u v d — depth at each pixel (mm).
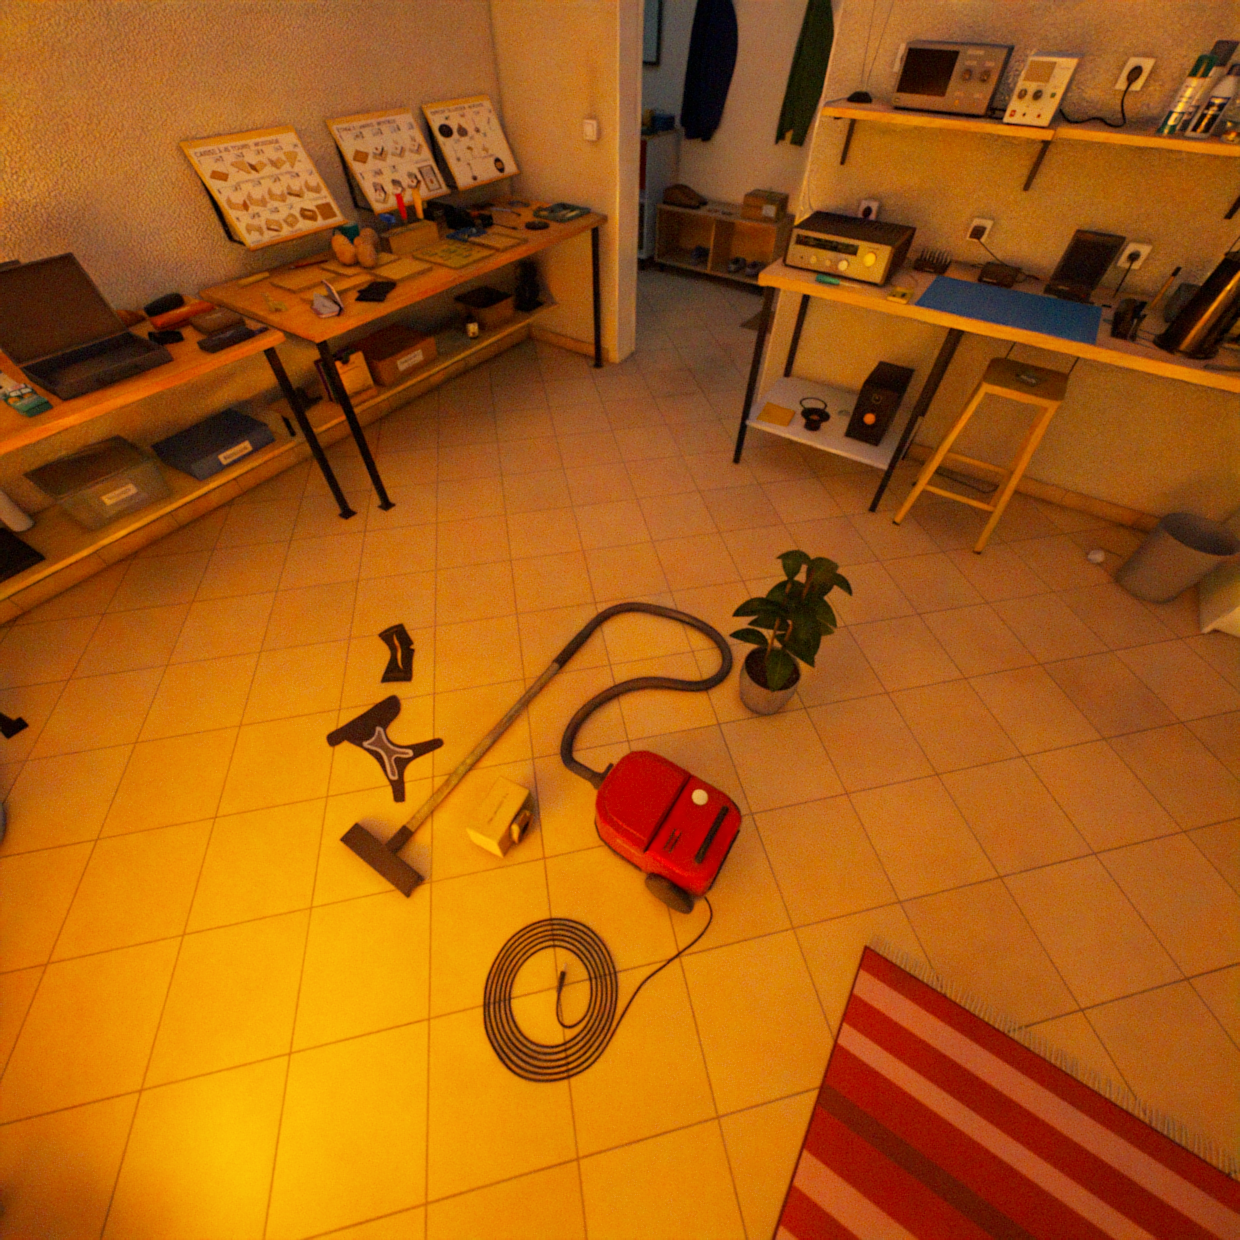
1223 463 2172
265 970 1332
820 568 1423
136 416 2095
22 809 1577
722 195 4218
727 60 3675
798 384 2802
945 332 2396
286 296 2064
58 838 1526
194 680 1870
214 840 1529
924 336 2449
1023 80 1616
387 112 2360
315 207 2182
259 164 2034
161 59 1756
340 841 1496
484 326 2998
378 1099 1183
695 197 4137
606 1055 1237
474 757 1667
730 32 3573
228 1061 1221
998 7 1759
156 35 1725
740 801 1624
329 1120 1160
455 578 2203
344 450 2778
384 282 2138
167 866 1483
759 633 1662
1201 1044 1266
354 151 2273
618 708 1824
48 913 1405
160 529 2320
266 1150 1130
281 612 2074
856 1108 1182
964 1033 1269
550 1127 1159
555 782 1653
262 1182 1100
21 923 1390
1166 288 1848
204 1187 1094
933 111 1855
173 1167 1112
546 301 3309
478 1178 1108
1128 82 1684
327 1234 1056
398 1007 1289
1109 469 2391
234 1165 1115
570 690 1867
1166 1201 1098
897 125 2061
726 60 3677
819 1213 1080
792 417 2587
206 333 1818
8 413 1500
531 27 2511
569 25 2426
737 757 1715
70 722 1760
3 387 1547
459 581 2193
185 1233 1054
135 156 1799
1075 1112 1183
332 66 2141
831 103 1940
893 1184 1108
